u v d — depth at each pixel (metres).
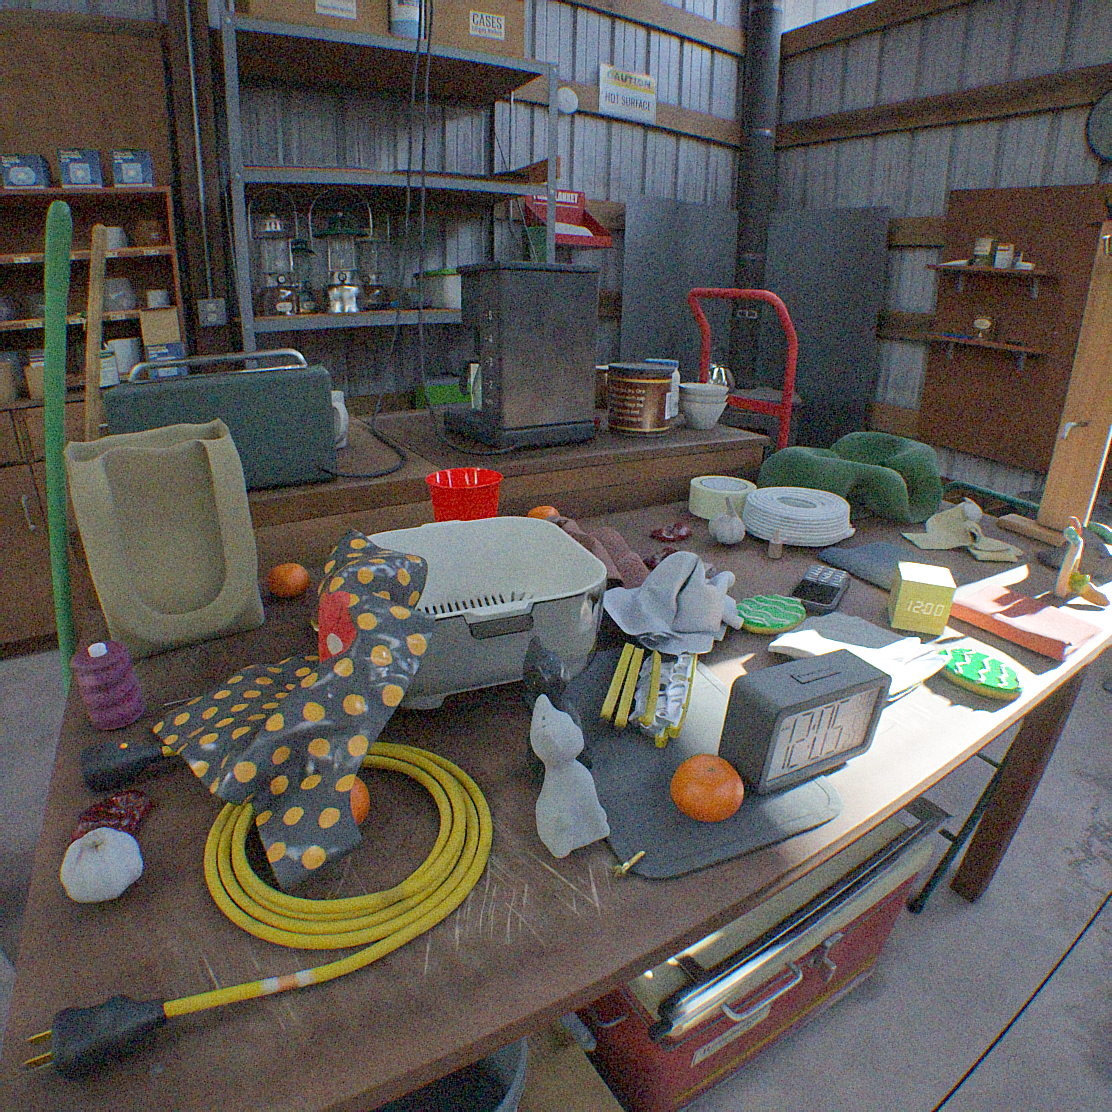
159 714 0.548
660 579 0.744
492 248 2.922
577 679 0.626
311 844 0.383
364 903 0.364
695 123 3.212
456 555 0.722
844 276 3.077
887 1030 1.004
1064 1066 0.910
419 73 2.229
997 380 2.649
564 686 0.458
